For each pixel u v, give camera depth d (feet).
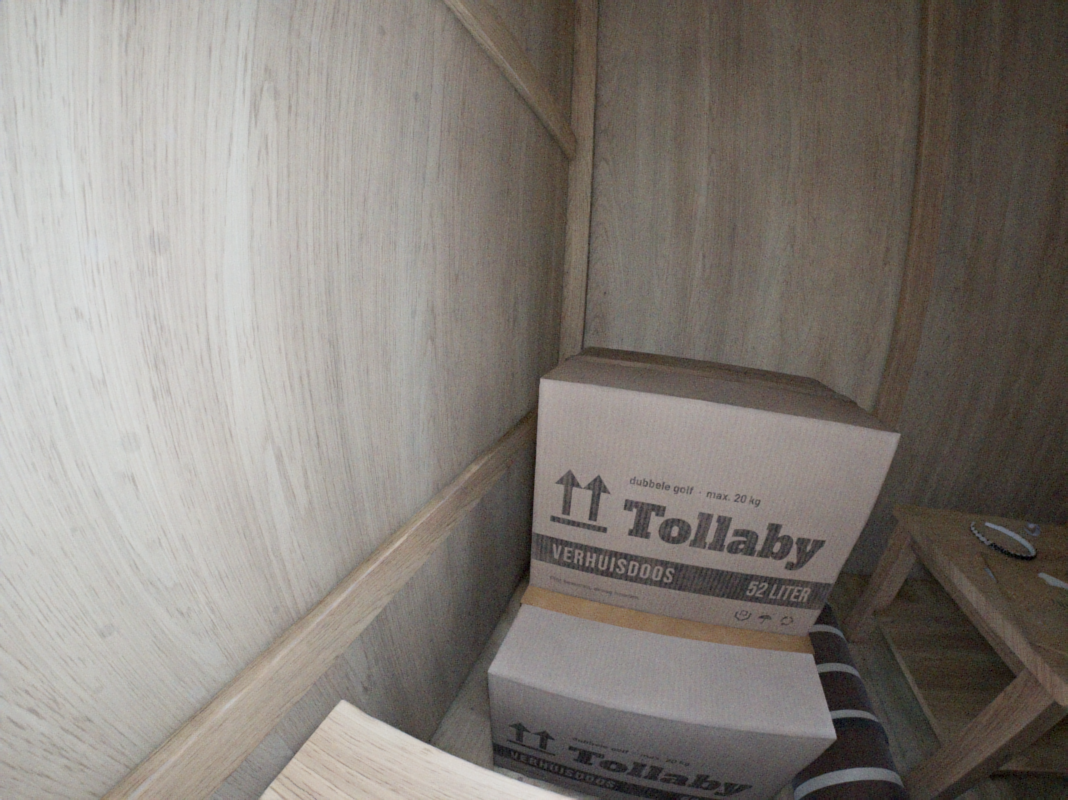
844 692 1.590
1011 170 1.751
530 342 2.799
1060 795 0.939
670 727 1.225
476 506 2.267
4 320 0.293
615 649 1.574
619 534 1.689
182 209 0.526
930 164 1.976
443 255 1.512
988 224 1.982
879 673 2.160
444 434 1.779
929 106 1.814
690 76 2.523
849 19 1.856
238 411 0.754
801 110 2.314
